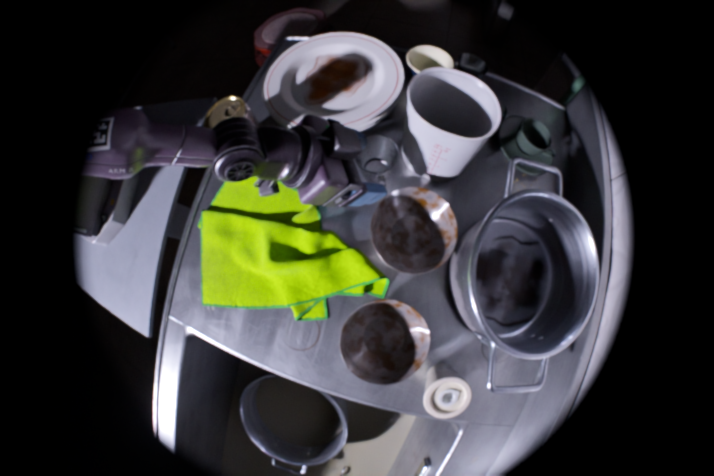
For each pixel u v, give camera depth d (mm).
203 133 194
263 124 445
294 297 380
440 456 345
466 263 291
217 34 1729
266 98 411
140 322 390
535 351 242
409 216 394
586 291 254
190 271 409
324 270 378
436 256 365
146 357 1288
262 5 1756
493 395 336
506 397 332
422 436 472
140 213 428
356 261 376
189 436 407
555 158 391
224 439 593
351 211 403
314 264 372
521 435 284
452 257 364
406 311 354
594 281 242
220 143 205
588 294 248
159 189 431
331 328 377
